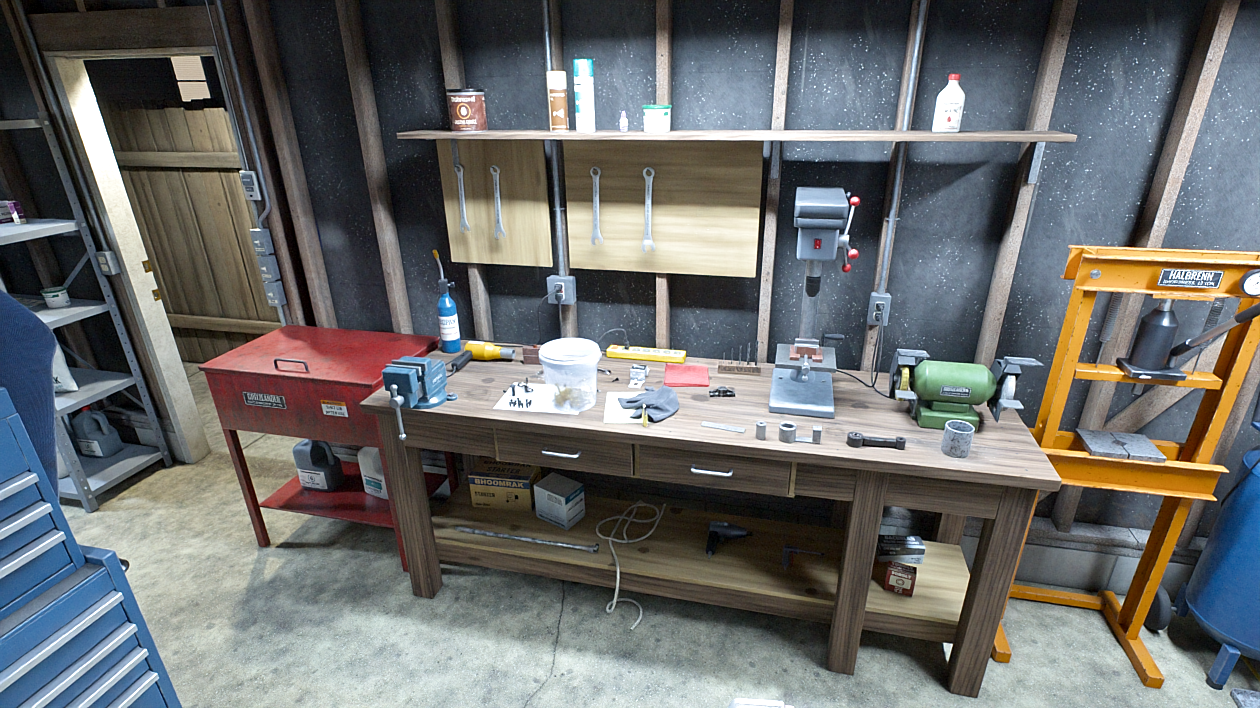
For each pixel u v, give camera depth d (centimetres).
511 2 232.4
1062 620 247.5
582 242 251.3
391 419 228.8
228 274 452.3
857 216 233.5
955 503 190.5
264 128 273.3
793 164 231.5
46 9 278.3
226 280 454.8
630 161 234.4
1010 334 237.1
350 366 253.6
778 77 213.7
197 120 408.8
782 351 217.3
